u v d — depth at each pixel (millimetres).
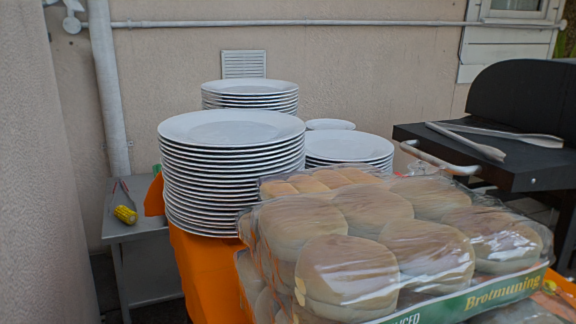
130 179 1755
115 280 1774
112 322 1530
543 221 2393
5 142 654
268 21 1930
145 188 1666
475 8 2415
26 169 757
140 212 1460
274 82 1206
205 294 632
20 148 735
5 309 564
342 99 2265
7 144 663
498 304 413
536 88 1145
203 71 1914
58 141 1104
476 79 1340
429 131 1216
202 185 766
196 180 755
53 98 1109
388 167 981
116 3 1681
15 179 683
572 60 1159
